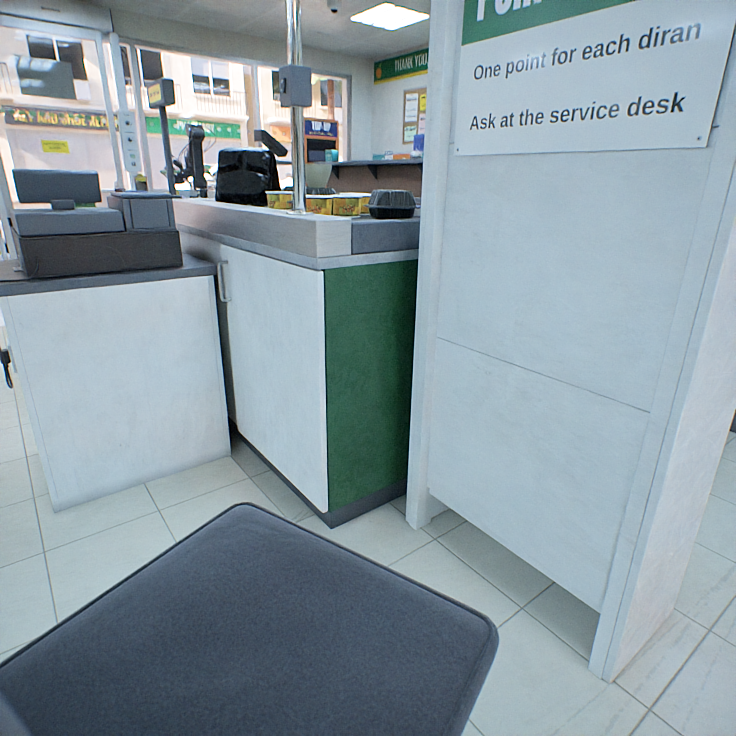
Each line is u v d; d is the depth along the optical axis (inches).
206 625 22.81
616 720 36.73
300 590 24.97
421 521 56.47
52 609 45.30
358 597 24.66
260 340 56.45
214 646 22.08
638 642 40.94
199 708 19.31
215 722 18.84
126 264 56.41
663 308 31.35
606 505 37.49
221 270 63.84
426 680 20.70
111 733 18.30
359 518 58.14
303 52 213.41
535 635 43.51
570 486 39.75
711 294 27.94
